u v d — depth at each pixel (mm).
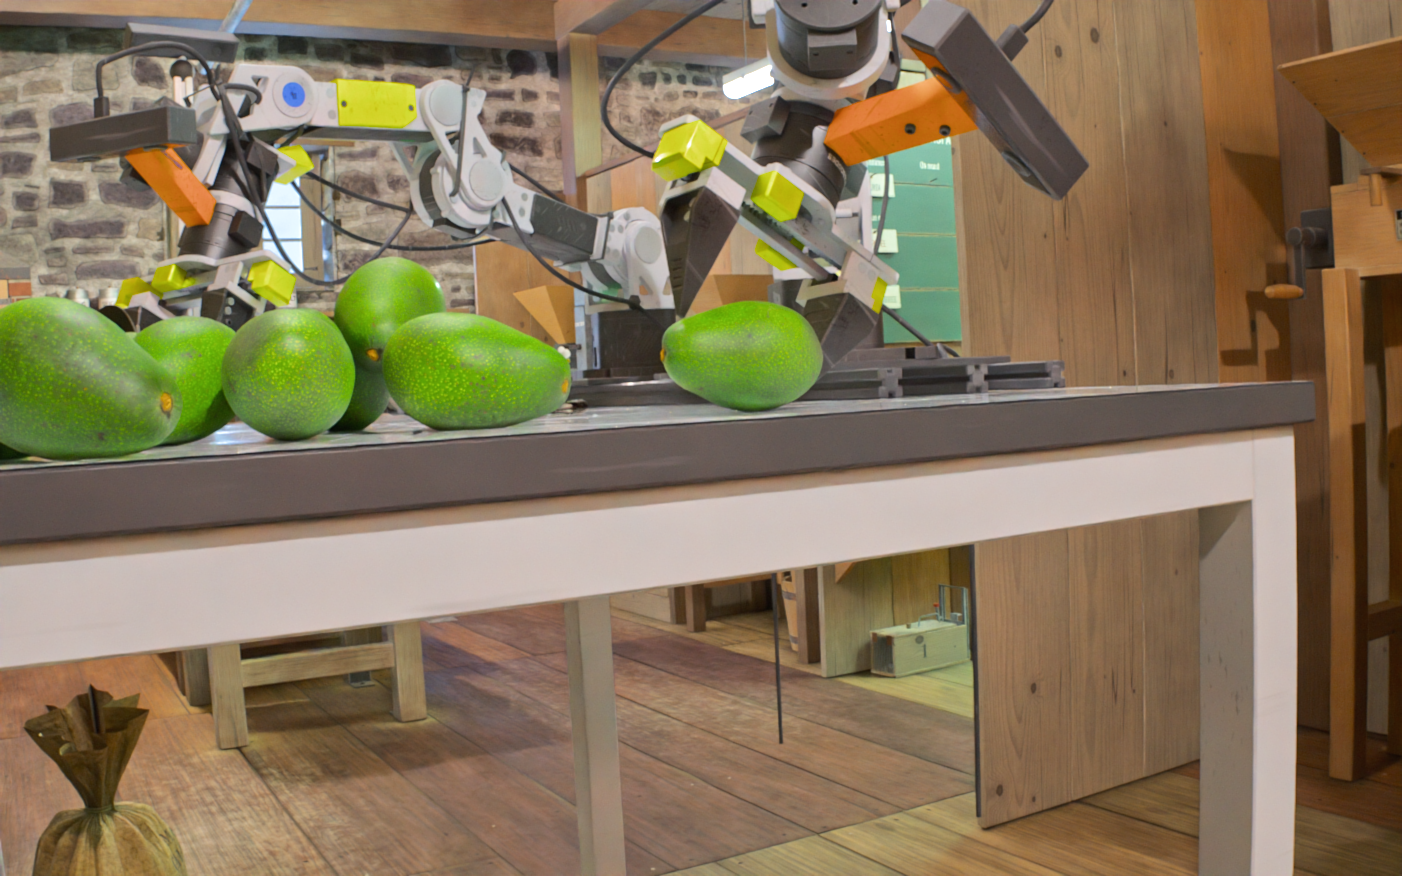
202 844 2633
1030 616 2584
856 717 3490
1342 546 2610
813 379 659
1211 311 2865
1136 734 2754
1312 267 2720
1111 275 2697
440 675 4280
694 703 3751
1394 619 2675
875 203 4019
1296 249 2655
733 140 5302
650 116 8824
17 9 5891
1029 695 2586
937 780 2887
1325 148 2896
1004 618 2548
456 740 3446
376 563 478
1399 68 2351
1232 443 729
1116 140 2707
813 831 2609
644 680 4086
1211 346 2865
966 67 588
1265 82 2979
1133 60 2736
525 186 8383
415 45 7981
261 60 7496
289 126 1013
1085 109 2660
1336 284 2584
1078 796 2665
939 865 2368
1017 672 2568
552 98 8459
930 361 953
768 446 554
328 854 2567
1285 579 758
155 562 437
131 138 873
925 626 4033
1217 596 768
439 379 576
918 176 4104
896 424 589
